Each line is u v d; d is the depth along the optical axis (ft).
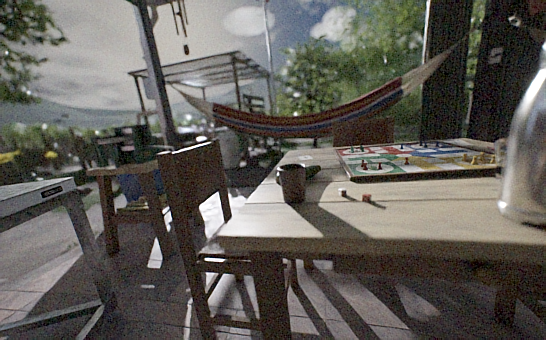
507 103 6.775
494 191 1.480
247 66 15.447
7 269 5.642
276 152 18.635
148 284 4.398
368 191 1.727
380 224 1.230
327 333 3.024
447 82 6.973
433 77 7.033
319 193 1.808
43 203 2.715
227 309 3.595
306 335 3.030
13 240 7.284
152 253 5.492
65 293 4.479
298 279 4.080
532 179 1.022
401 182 1.835
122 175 8.831
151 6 8.933
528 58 6.463
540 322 2.957
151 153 5.723
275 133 8.013
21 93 26.202
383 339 2.877
